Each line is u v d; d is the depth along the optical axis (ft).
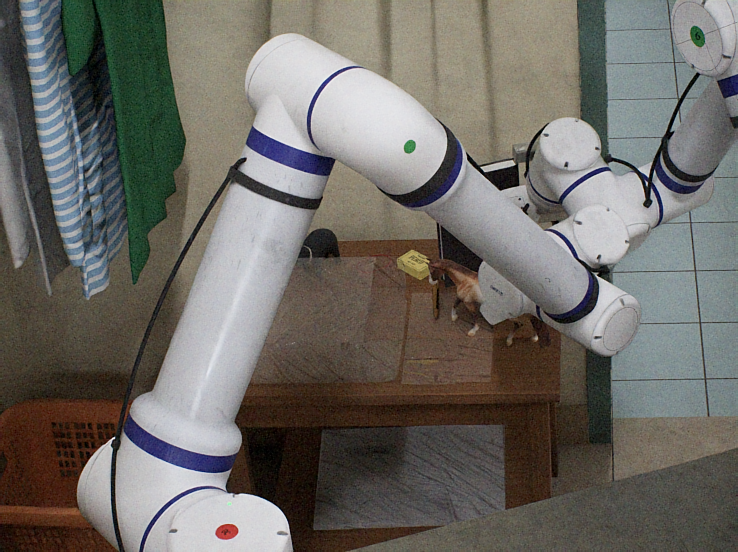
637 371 12.704
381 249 11.021
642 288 13.506
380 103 7.221
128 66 9.351
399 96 7.278
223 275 7.687
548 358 10.004
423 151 7.309
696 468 8.977
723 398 12.376
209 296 7.722
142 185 9.736
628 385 12.586
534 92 10.619
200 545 7.481
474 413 9.998
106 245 9.714
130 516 7.824
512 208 7.952
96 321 11.917
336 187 11.134
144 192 9.770
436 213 7.691
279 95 7.539
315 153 7.572
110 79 8.974
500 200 7.861
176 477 7.812
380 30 10.473
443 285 10.658
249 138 7.668
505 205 7.893
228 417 7.901
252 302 7.711
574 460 11.993
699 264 13.694
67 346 12.065
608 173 9.540
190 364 7.777
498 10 10.328
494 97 10.664
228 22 10.531
